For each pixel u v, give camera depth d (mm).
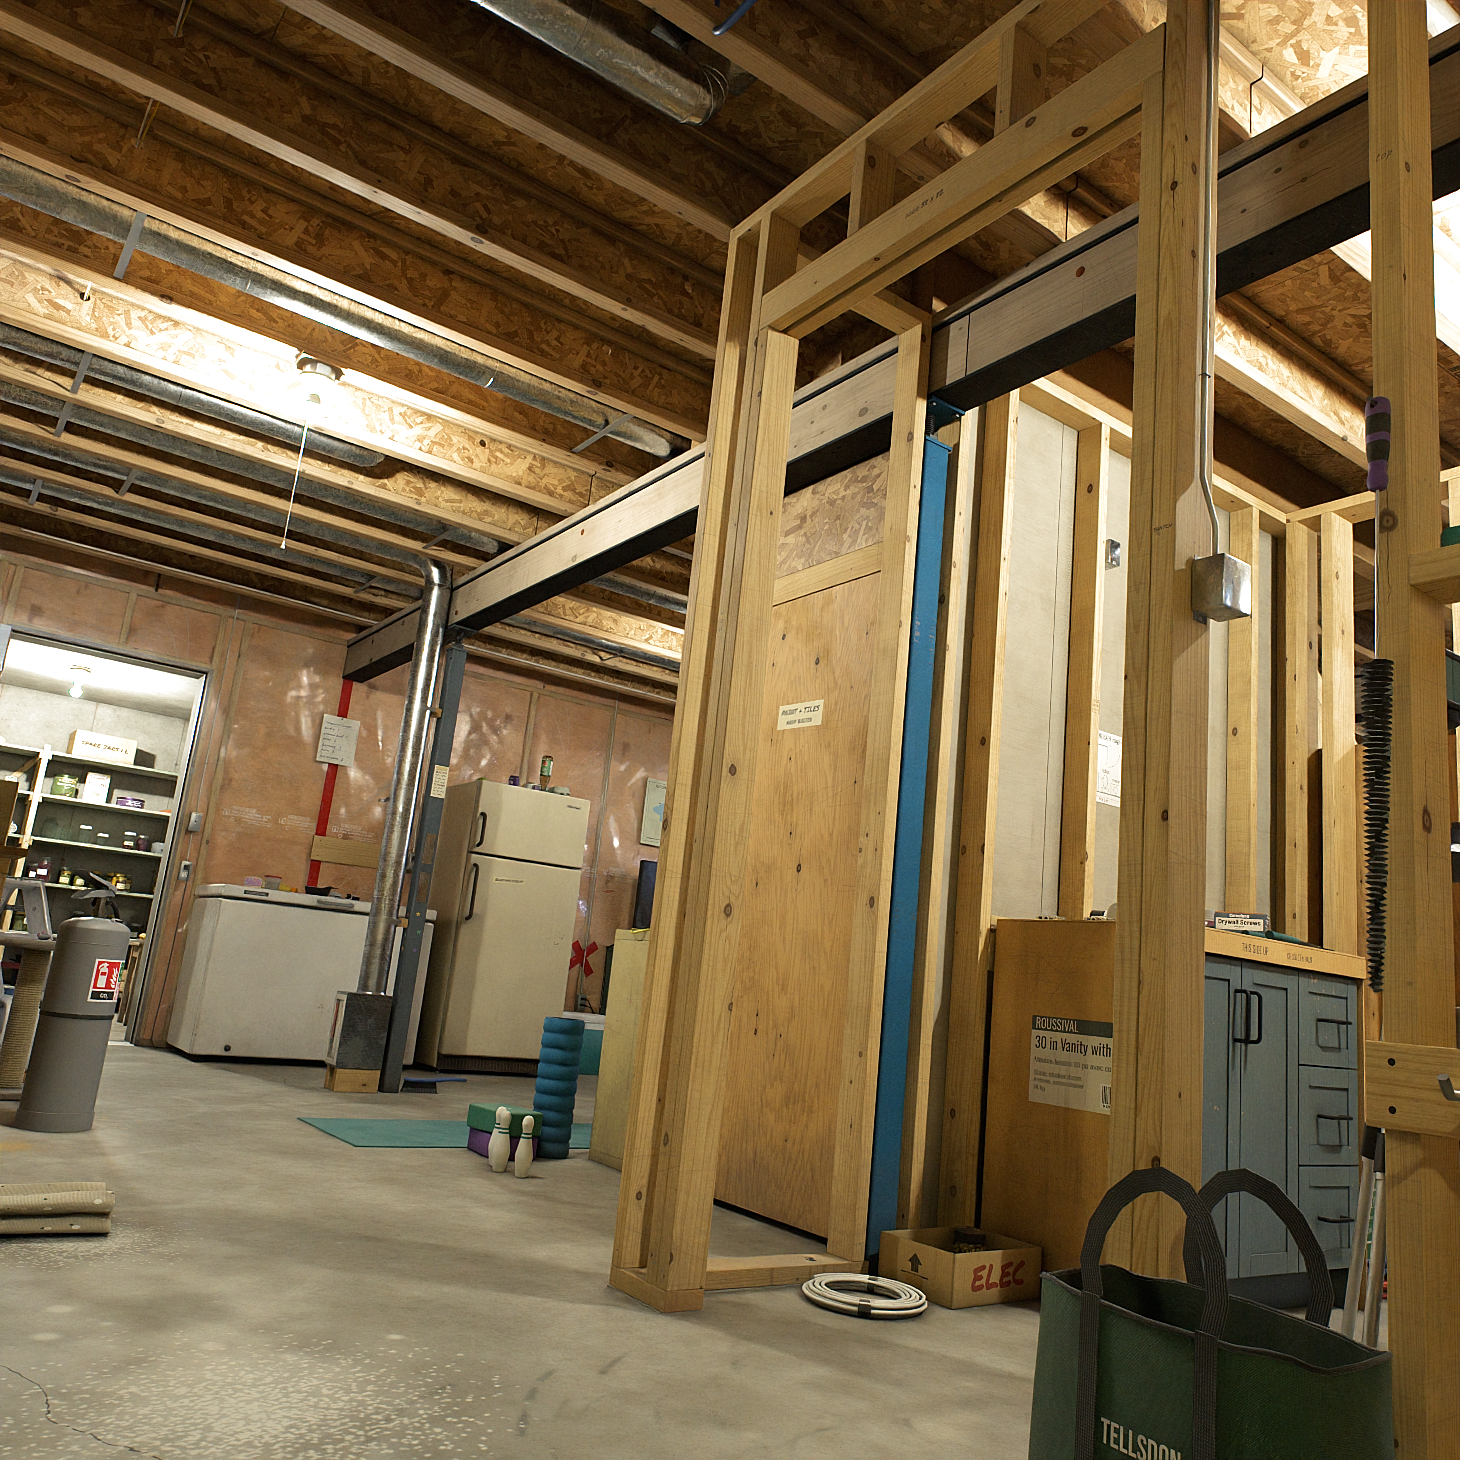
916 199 2297
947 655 3047
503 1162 3566
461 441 4564
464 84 2508
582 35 2380
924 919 2911
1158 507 1673
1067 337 2781
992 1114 2890
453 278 3541
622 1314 2192
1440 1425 1187
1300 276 3223
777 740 3578
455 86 2516
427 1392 1698
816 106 2467
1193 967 1550
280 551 5755
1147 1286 1397
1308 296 3305
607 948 7818
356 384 4317
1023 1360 2162
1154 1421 1176
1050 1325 1311
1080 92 1981
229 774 6633
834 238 3127
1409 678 1338
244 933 5906
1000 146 2122
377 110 2901
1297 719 3945
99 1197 2361
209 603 6694
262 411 4160
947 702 3027
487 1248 2591
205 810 6560
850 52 2531
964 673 3208
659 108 2546
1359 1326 2706
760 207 2799
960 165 2206
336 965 6151
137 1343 1776
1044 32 2177
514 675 7762
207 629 6667
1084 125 1972
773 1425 1709
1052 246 2836
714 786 2446
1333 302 3320
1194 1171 1501
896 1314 2345
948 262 3247
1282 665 4132
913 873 2908
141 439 4557
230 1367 1716
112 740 8496
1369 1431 1096
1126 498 3740
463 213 3037
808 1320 2281
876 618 3315
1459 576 1322
